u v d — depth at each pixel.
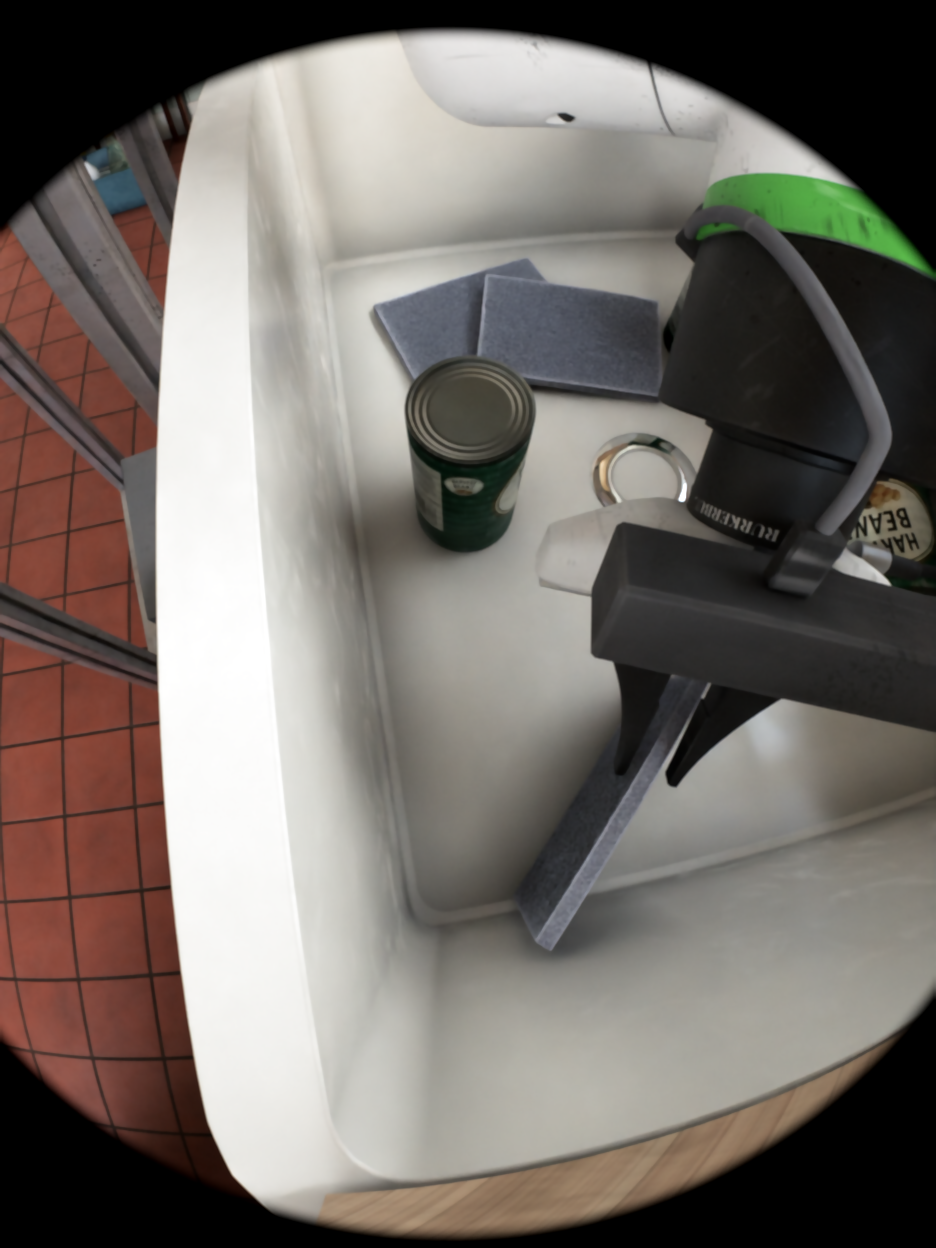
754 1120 0.086
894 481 0.314
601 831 0.231
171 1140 0.772
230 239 0.163
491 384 0.285
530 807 0.328
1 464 1.147
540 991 0.186
